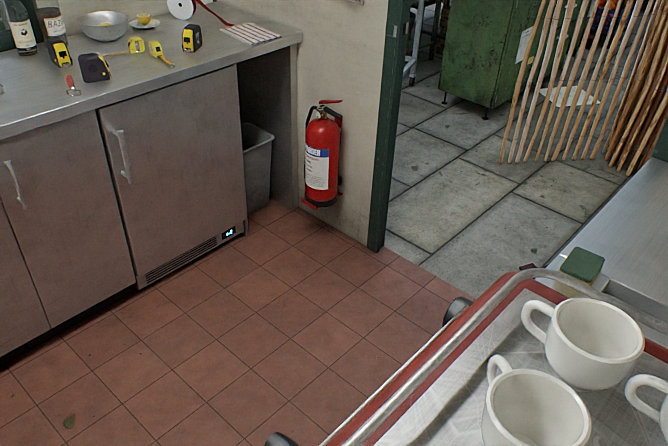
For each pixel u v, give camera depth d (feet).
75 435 6.013
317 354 7.003
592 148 11.515
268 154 8.870
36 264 6.226
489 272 8.363
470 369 1.418
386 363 6.932
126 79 6.209
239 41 7.279
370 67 7.124
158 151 6.776
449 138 11.628
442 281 8.149
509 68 11.766
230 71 7.066
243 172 8.148
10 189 5.647
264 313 7.520
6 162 5.465
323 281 8.056
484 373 1.410
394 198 9.814
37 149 5.675
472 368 1.421
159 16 7.951
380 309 7.658
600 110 10.517
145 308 7.512
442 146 11.349
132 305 7.546
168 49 6.965
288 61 7.913
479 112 12.652
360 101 7.492
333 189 8.155
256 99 8.786
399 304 7.747
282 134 8.722
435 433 1.271
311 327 7.354
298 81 8.148
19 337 6.469
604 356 1.402
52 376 6.598
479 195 9.987
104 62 6.063
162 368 6.747
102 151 6.230
